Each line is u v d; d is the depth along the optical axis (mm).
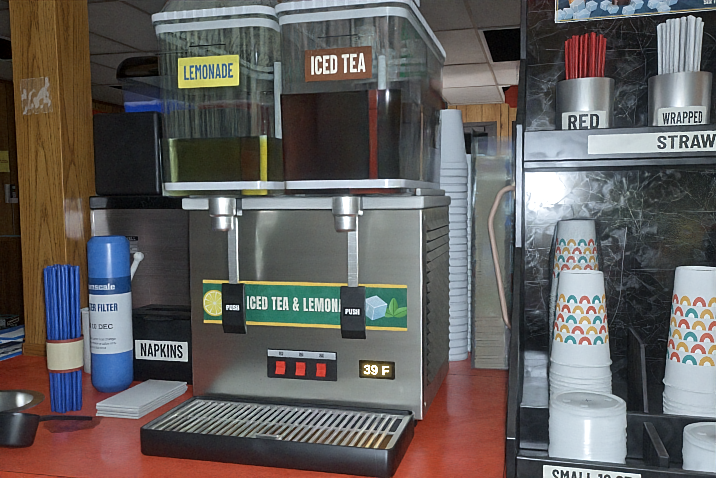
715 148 1067
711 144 1068
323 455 959
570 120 1185
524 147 1140
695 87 1128
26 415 1110
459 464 991
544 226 1352
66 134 1664
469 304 1693
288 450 972
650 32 1280
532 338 1373
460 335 1605
